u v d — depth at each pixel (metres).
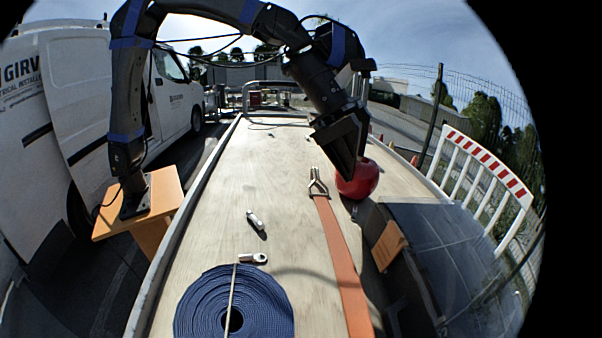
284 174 0.355
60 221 0.712
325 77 0.197
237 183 0.333
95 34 0.541
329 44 0.173
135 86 0.225
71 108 0.619
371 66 0.145
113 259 1.090
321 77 0.198
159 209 0.333
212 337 0.094
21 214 0.391
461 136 0.709
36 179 0.502
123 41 0.149
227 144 0.513
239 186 0.324
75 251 1.105
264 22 0.154
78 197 0.886
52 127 0.554
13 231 0.323
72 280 0.873
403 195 0.292
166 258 0.192
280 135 0.575
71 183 0.886
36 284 0.711
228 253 0.209
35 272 0.453
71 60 0.467
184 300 0.112
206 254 0.208
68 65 0.464
